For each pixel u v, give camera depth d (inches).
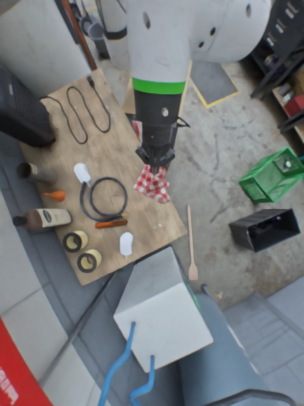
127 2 4.45
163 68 5.84
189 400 19.69
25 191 17.82
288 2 29.78
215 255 54.45
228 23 5.08
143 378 20.41
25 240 14.74
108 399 13.43
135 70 6.32
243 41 6.01
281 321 39.01
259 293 53.52
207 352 24.31
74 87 20.51
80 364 13.19
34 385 7.40
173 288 19.62
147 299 19.80
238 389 17.57
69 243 18.47
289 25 33.22
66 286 16.93
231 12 4.74
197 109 57.24
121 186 19.41
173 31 4.76
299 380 25.24
